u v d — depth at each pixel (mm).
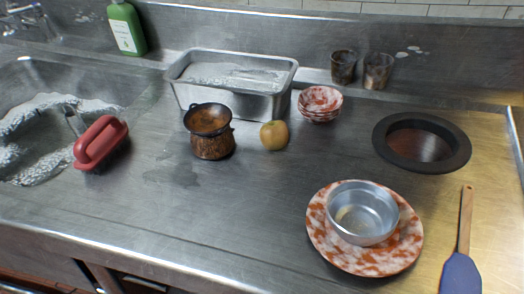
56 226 689
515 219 673
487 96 903
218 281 593
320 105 898
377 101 948
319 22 947
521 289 583
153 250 637
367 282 596
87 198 760
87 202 752
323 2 940
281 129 787
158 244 645
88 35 1237
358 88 963
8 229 715
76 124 1141
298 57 1031
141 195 756
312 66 1036
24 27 1241
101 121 811
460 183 736
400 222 660
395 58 947
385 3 897
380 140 823
